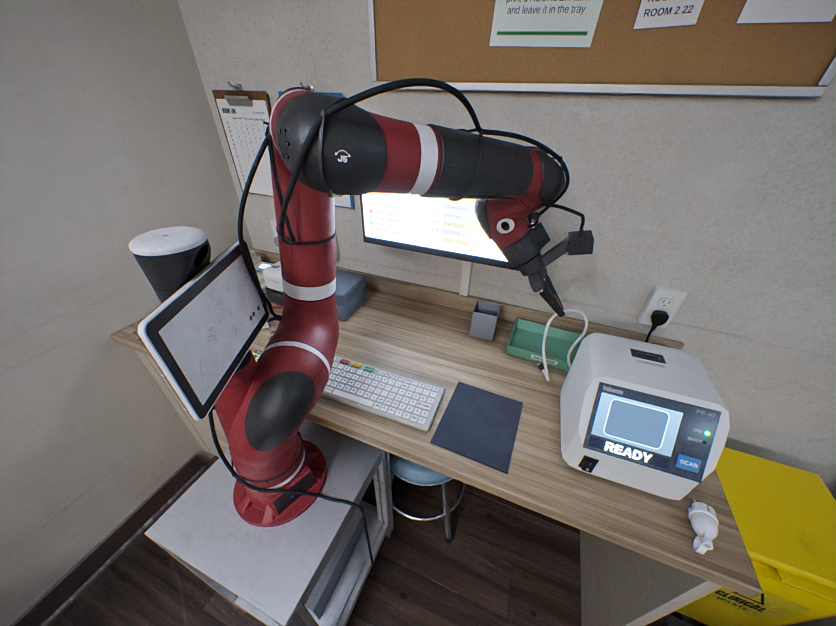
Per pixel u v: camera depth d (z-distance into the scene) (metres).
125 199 0.911
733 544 0.533
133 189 0.923
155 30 0.882
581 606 1.035
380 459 0.834
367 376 0.815
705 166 0.677
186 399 0.385
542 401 0.778
